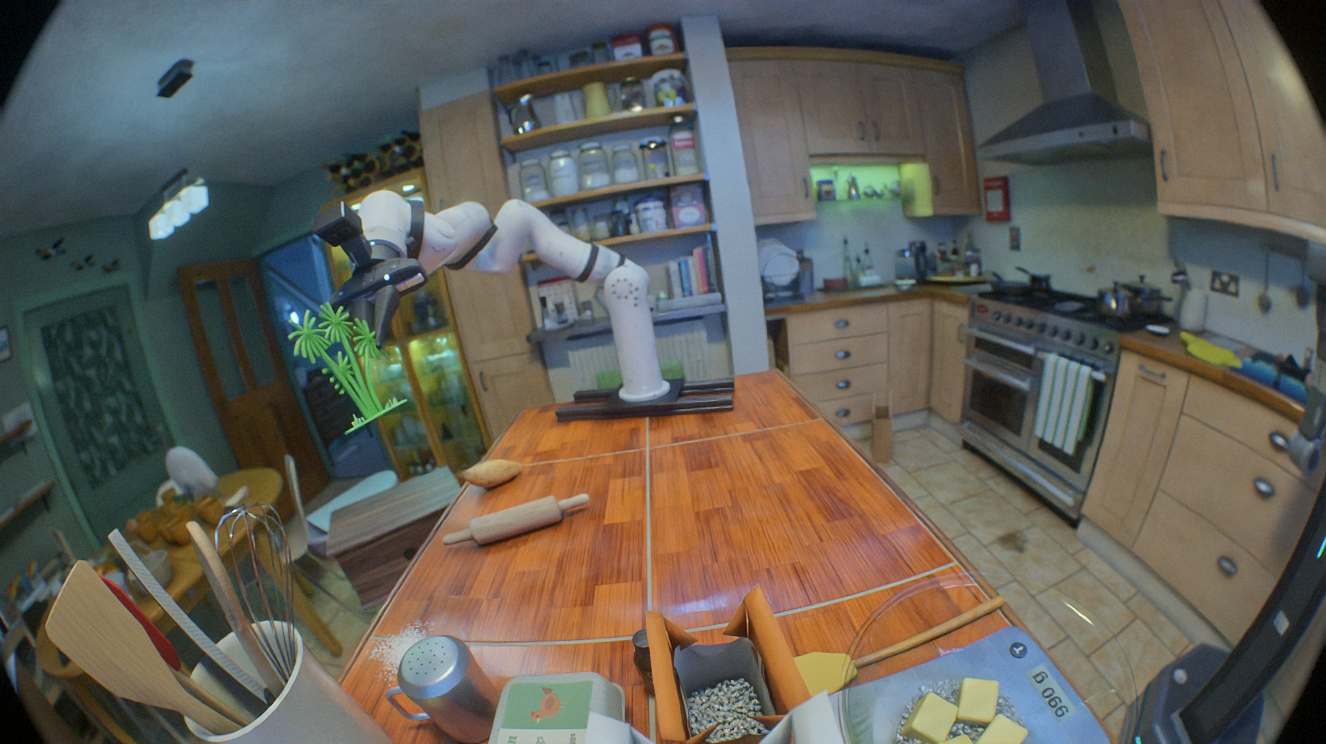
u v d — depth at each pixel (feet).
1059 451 4.516
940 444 7.089
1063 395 3.882
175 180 2.371
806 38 5.835
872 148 6.433
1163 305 3.222
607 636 1.293
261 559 3.354
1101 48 2.637
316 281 11.589
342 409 11.171
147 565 1.949
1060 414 3.955
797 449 2.347
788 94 6.100
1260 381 1.235
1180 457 2.241
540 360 7.141
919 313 6.975
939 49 5.678
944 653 0.947
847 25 5.230
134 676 0.243
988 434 5.767
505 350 7.008
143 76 1.505
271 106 3.890
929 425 7.796
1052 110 3.554
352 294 1.279
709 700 1.005
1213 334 2.352
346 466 10.361
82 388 2.885
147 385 4.537
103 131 1.575
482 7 3.787
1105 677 2.070
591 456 2.684
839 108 6.204
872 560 1.413
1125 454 3.062
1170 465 2.375
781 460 2.263
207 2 1.376
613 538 1.834
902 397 7.526
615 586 1.533
